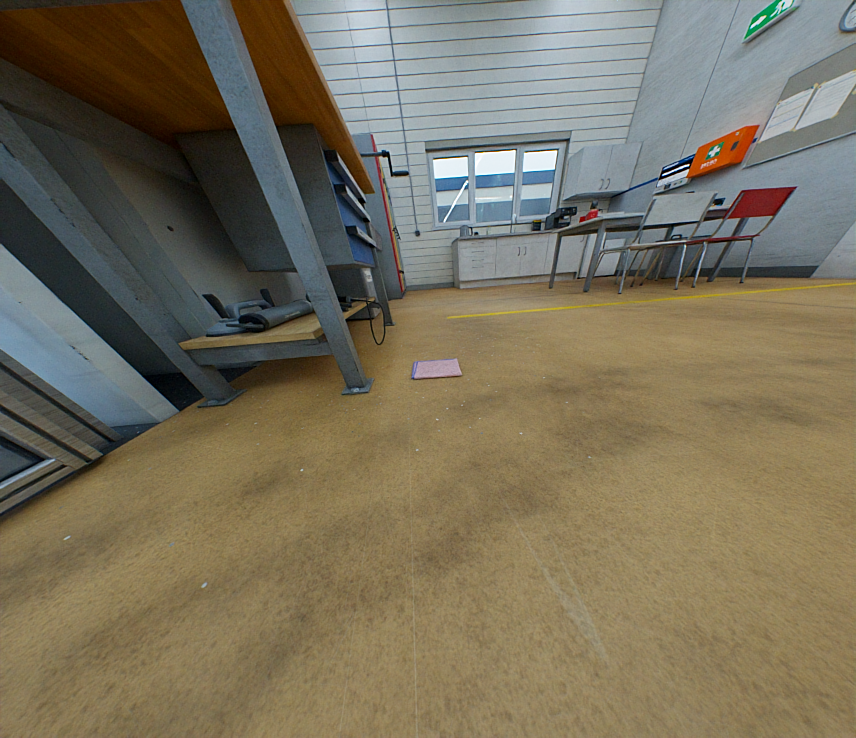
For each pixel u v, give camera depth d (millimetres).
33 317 389
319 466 374
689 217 1620
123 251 641
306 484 342
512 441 393
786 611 187
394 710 159
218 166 622
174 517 308
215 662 185
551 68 2830
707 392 485
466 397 541
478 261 3540
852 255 1720
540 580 218
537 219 3804
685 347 723
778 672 161
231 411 564
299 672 177
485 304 1917
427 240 3813
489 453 372
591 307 1447
